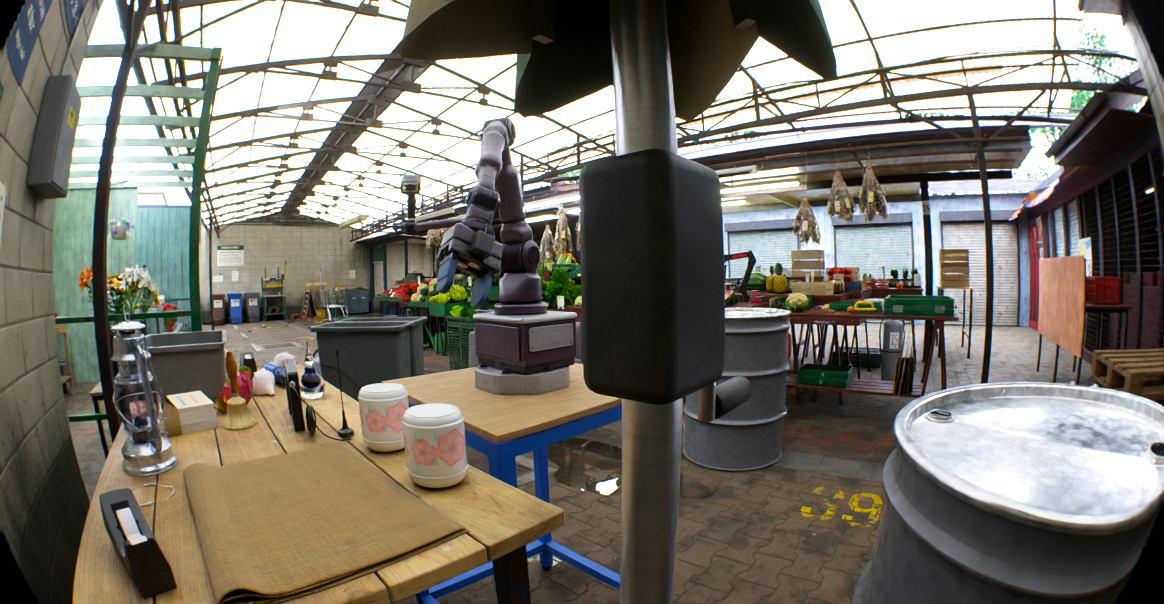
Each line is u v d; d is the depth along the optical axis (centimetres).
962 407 61.5
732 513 184.7
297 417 76.4
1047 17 155.7
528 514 52.0
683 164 24.1
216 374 92.0
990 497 29.0
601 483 227.7
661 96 25.2
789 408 333.8
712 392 32.3
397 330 204.6
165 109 299.5
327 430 79.2
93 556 22.2
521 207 105.8
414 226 137.7
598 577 129.7
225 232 1102.3
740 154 492.0
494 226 984.5
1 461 34.8
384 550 40.4
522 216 106.4
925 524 37.9
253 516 42.4
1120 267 205.8
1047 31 168.8
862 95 363.4
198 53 166.6
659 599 26.2
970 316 417.4
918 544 38.7
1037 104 251.8
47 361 98.1
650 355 23.3
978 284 655.7
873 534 144.6
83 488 111.0
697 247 24.9
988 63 244.8
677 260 23.3
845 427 275.2
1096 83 140.7
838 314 276.4
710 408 32.4
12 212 61.5
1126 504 15.3
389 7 306.5
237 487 48.8
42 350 92.9
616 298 24.7
